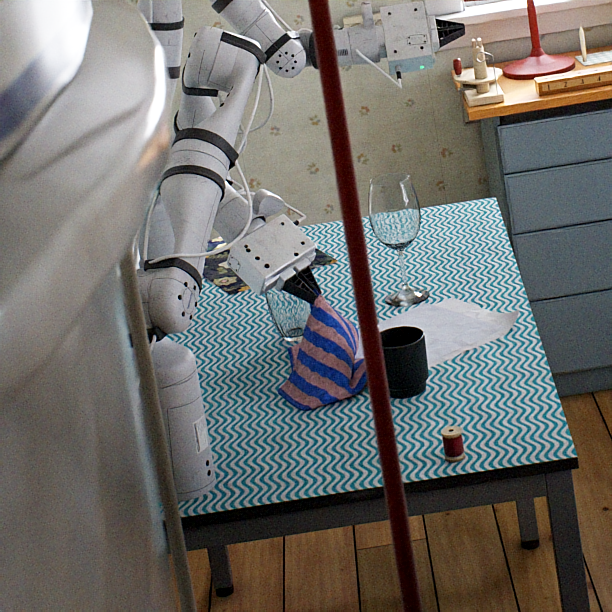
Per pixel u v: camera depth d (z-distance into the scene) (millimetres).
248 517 2456
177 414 2474
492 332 2932
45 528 230
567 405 4431
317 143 4727
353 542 3907
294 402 2763
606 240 4364
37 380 233
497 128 4301
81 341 259
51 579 230
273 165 4732
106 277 220
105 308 282
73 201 216
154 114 263
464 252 3344
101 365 270
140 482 293
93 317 269
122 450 277
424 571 3740
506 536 3833
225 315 3202
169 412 2470
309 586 3750
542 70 4461
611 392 4468
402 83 4707
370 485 2460
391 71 3213
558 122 4294
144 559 283
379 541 3894
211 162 2571
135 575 274
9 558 216
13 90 226
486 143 4614
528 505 3742
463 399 2694
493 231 3439
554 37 4707
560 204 4337
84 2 297
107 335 278
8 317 187
